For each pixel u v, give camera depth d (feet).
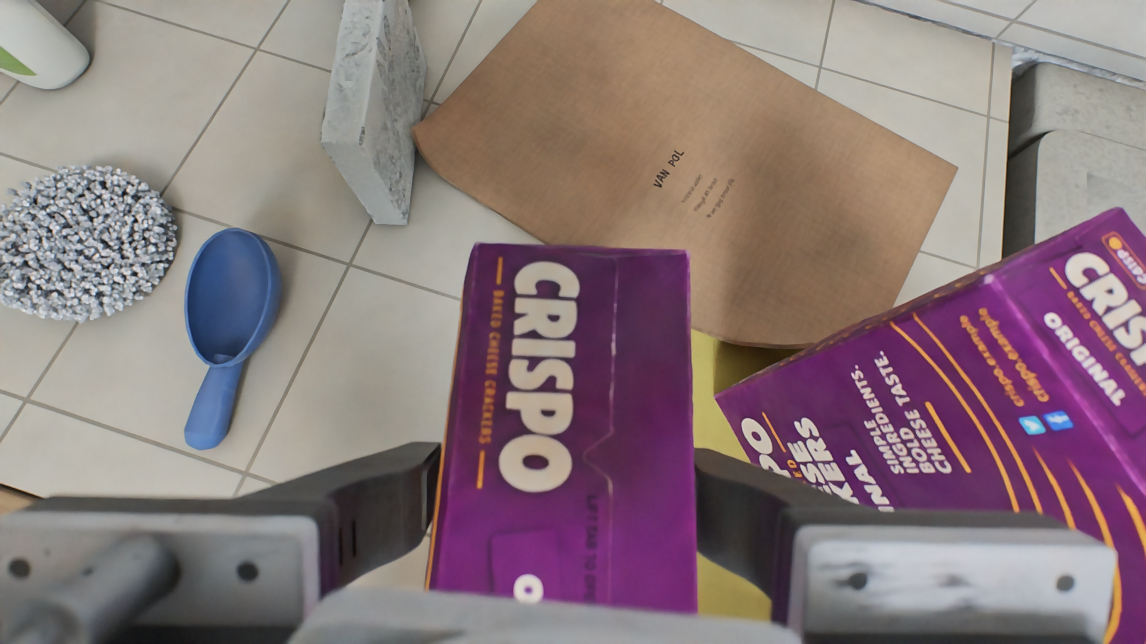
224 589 0.209
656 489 0.383
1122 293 0.457
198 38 1.322
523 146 1.271
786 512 0.243
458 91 1.307
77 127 1.224
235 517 0.219
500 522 0.370
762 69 1.388
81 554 0.206
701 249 1.216
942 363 0.523
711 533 0.387
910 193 1.299
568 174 1.255
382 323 1.126
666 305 0.428
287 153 1.237
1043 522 0.239
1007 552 0.217
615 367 0.410
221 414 0.999
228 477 1.013
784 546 0.238
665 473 0.387
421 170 1.246
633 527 0.375
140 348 1.078
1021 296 0.448
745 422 1.005
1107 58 1.439
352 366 1.094
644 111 1.324
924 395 0.559
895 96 1.404
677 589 0.363
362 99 0.922
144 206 1.138
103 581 0.179
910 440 0.602
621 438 0.394
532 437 0.389
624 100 1.331
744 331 1.118
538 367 0.405
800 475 0.885
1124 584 0.437
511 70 1.339
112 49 1.296
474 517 0.370
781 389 0.831
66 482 0.993
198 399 0.988
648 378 0.409
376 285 1.151
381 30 0.987
